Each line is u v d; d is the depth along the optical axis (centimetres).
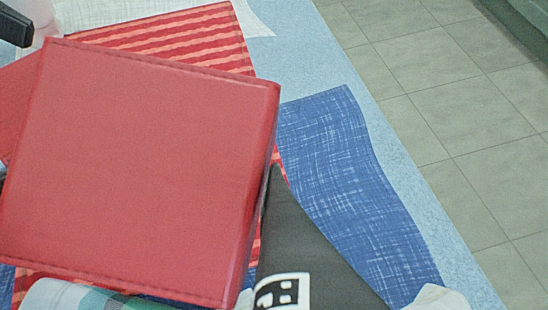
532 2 161.2
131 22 51.7
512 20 182.7
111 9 54.0
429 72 173.4
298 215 12.7
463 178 142.8
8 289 32.8
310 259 10.3
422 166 146.6
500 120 156.7
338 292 9.0
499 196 138.1
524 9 165.4
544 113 157.5
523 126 154.5
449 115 159.4
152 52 48.2
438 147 150.9
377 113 41.5
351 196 36.0
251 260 32.8
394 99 165.6
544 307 117.1
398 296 30.9
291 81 44.7
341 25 194.3
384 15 197.0
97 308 29.4
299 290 9.1
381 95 167.2
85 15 53.5
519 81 167.7
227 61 46.7
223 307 15.3
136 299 29.7
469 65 174.5
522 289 120.3
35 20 46.8
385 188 36.3
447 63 175.9
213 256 15.4
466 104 162.1
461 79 170.1
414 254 32.7
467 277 31.5
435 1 201.2
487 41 182.6
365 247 33.2
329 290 9.1
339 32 191.4
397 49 182.6
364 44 185.7
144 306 29.2
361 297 8.9
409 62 177.5
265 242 11.5
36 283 30.4
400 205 35.3
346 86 43.7
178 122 15.9
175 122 15.9
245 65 46.1
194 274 15.3
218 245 15.5
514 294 119.6
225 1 53.2
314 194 36.3
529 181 140.8
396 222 34.4
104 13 53.6
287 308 8.6
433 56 178.9
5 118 27.9
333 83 44.1
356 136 39.8
